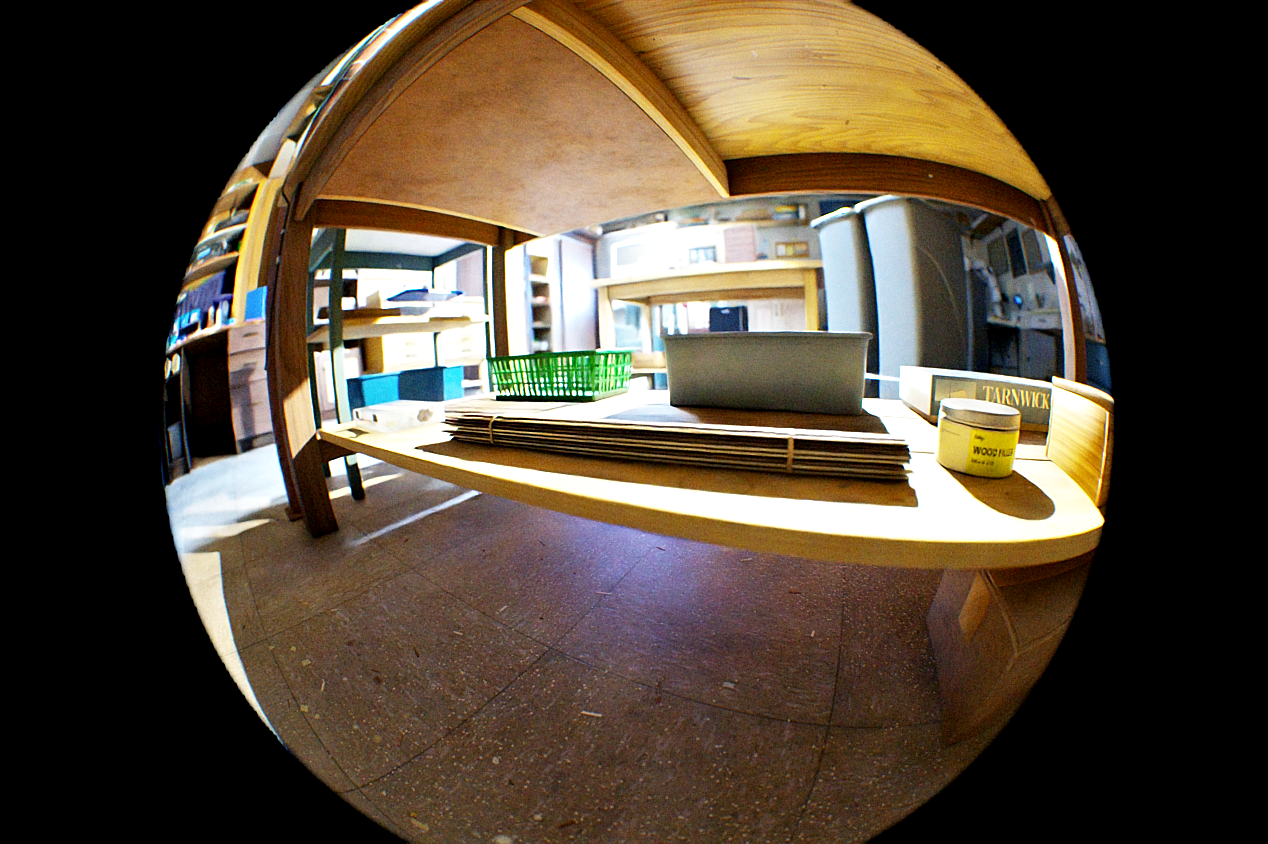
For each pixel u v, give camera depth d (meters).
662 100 0.400
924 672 0.248
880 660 0.290
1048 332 1.620
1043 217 0.305
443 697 0.275
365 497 0.799
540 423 0.370
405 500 0.793
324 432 0.547
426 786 0.157
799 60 0.303
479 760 0.207
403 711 0.241
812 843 0.095
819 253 4.205
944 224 0.929
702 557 0.556
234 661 0.139
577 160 0.536
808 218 4.122
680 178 0.629
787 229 4.321
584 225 0.902
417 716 0.240
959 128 0.288
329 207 0.515
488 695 0.290
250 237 1.354
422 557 0.548
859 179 0.575
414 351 2.490
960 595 0.248
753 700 0.281
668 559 0.556
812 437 0.261
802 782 0.174
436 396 1.078
